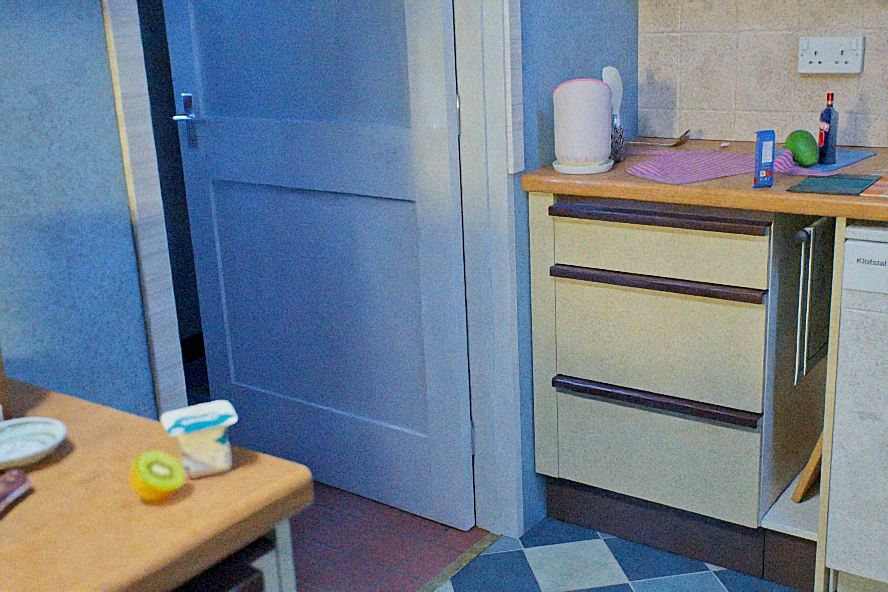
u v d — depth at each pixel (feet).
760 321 7.079
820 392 8.449
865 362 6.692
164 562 2.714
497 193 7.726
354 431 9.133
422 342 8.423
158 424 3.526
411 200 8.110
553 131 8.117
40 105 4.497
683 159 8.052
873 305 6.569
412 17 7.596
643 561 8.090
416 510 8.904
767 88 8.566
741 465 7.445
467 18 7.486
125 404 5.071
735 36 8.609
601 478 8.187
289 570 3.246
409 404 8.694
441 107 7.642
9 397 3.550
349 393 9.114
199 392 11.778
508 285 7.885
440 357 8.281
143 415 5.170
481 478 8.548
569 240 7.794
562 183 7.608
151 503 2.975
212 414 3.144
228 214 9.499
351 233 8.601
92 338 4.866
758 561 7.752
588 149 7.616
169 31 9.283
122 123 4.807
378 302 8.613
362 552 8.414
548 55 7.908
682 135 8.817
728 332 7.237
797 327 7.688
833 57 8.099
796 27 8.309
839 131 8.323
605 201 7.602
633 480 8.017
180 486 2.969
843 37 8.020
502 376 8.145
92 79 4.690
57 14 4.508
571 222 7.744
